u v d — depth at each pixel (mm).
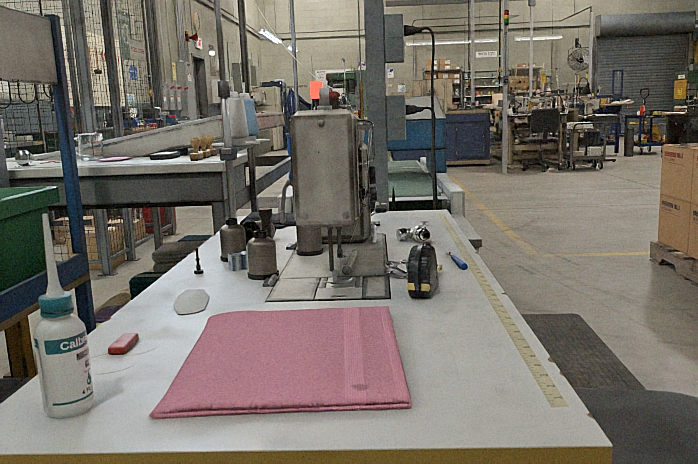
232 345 731
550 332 2897
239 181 2150
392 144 2858
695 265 3538
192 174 1905
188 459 527
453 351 715
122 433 559
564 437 523
